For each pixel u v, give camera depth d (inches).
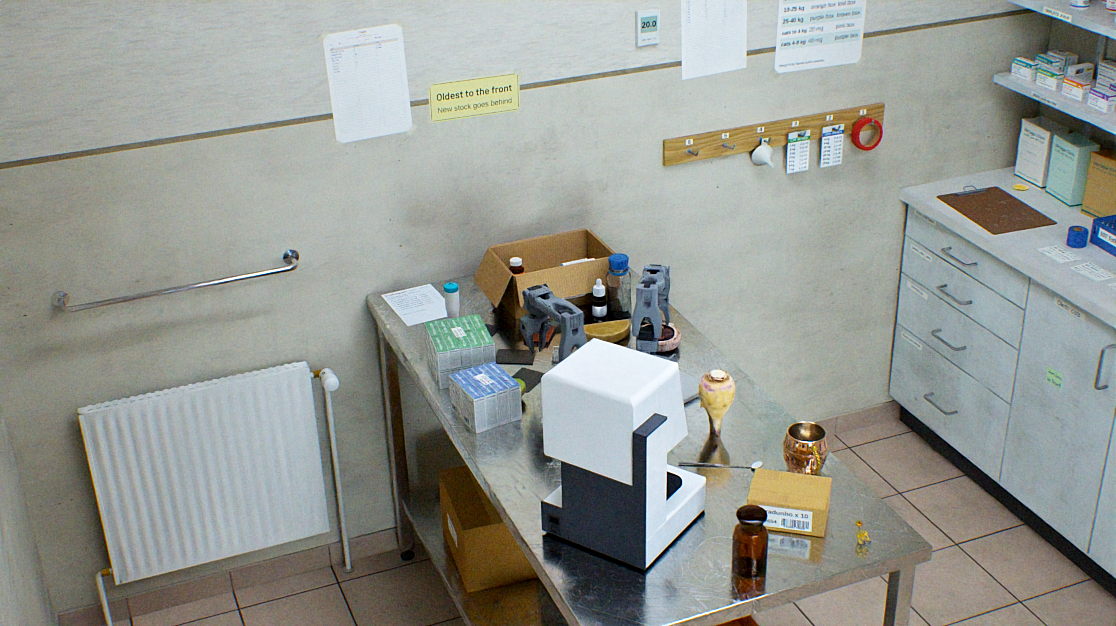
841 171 170.33
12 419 142.86
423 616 157.38
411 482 165.71
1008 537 167.81
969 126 175.06
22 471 145.80
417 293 151.49
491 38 145.01
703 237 166.62
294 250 146.62
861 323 182.53
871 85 166.43
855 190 172.46
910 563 109.25
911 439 187.68
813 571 106.90
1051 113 176.24
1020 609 155.95
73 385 143.82
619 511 106.06
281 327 150.15
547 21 146.62
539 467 120.63
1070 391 153.77
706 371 134.82
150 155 136.48
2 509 115.18
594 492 106.78
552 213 157.05
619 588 105.64
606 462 104.90
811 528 110.52
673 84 155.83
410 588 161.91
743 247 169.59
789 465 117.86
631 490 104.39
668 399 105.64
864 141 169.69
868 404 189.51
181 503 152.05
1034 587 159.33
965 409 173.01
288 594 161.48
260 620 157.48
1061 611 155.48
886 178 173.54
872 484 178.47
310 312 150.71
